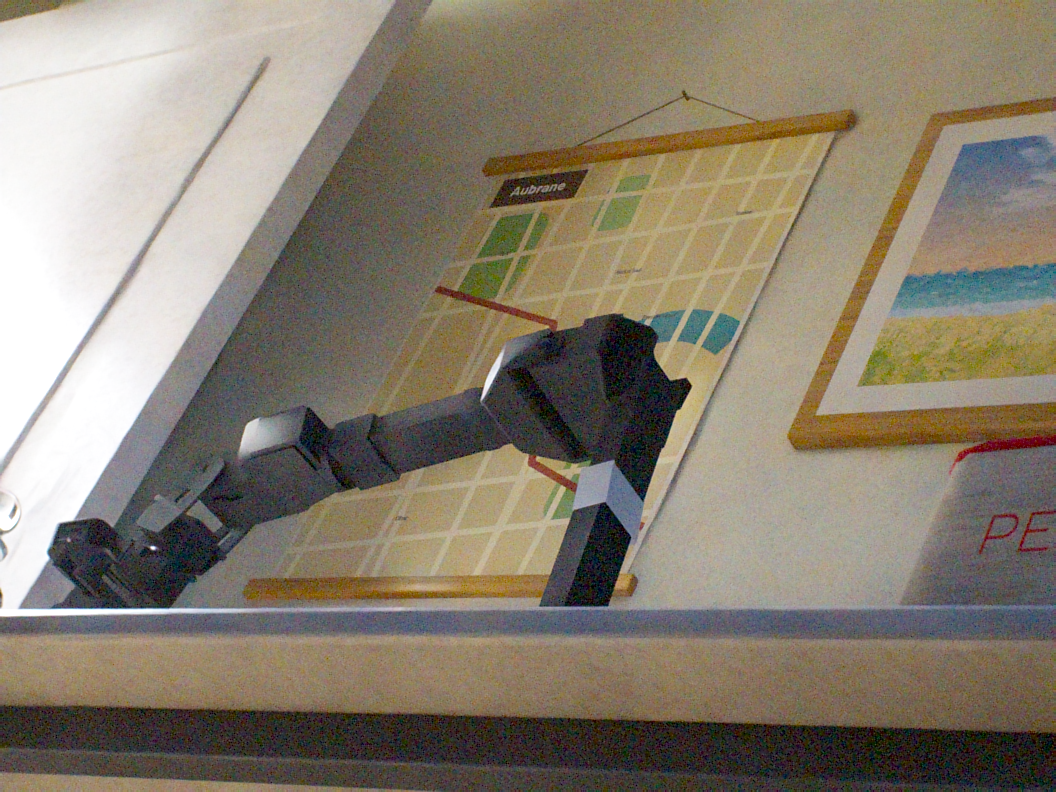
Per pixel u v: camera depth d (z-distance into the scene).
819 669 1.192
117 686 1.485
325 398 2.672
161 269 2.659
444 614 1.315
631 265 2.558
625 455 1.818
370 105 3.029
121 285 2.692
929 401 2.188
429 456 1.973
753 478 2.265
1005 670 1.136
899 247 2.344
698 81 2.724
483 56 2.977
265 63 2.864
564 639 1.263
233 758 1.424
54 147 2.992
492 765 1.318
